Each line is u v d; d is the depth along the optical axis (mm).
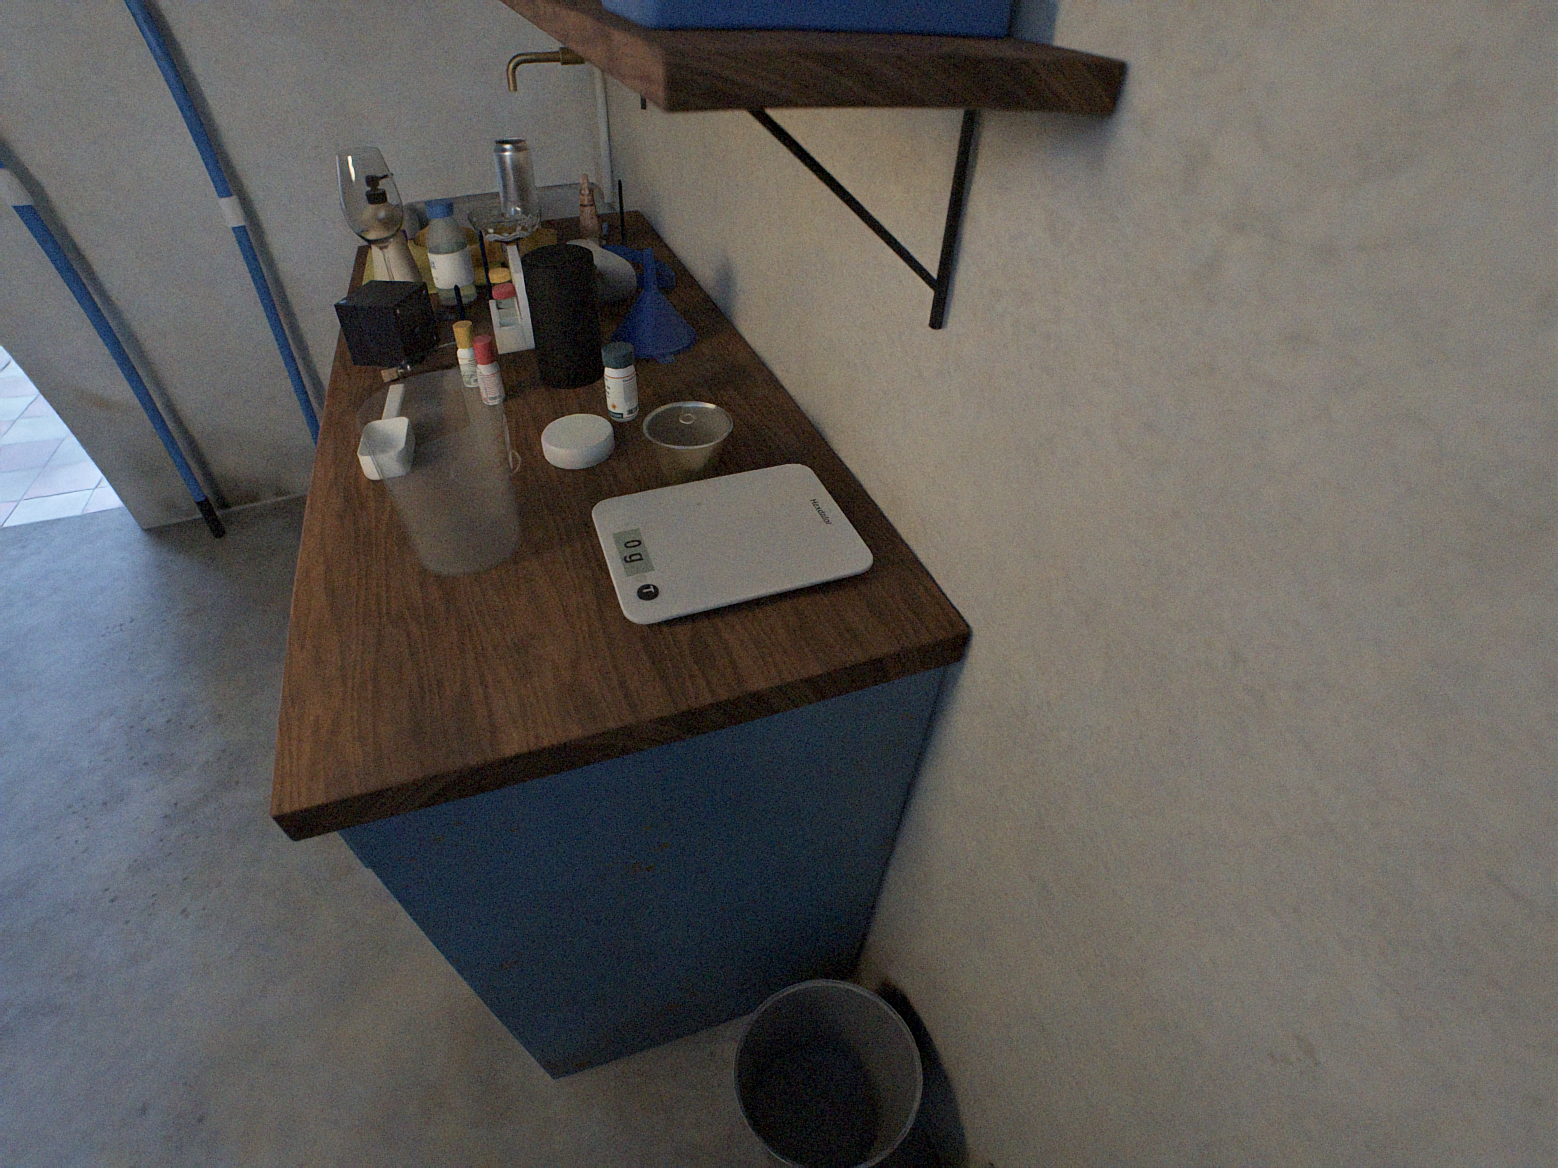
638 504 695
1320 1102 371
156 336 1691
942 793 754
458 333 836
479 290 1113
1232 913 407
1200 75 306
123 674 1602
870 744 707
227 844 1322
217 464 1956
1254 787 376
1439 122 234
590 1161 1007
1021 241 450
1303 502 315
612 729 538
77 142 1421
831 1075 1110
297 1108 1025
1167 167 335
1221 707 389
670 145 1130
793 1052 1134
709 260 1076
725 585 622
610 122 1526
